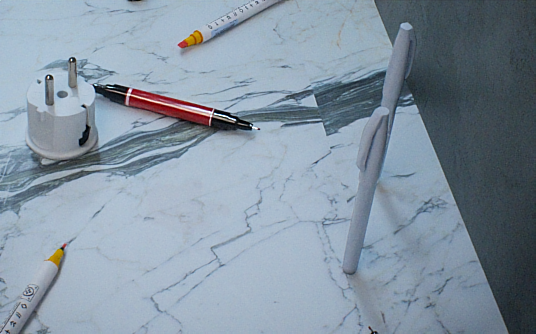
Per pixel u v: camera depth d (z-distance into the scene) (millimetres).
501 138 744
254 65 933
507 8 729
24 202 797
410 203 825
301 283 760
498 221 753
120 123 867
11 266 753
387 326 738
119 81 904
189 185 822
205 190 820
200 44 948
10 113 866
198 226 792
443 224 812
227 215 803
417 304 754
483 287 770
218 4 993
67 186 812
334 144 867
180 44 935
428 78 880
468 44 797
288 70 931
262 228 796
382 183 839
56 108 814
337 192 828
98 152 841
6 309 726
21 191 805
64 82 836
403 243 795
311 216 808
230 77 919
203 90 904
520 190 717
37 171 821
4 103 874
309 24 981
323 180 837
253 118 883
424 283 769
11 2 973
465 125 806
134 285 748
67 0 981
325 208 815
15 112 867
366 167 708
